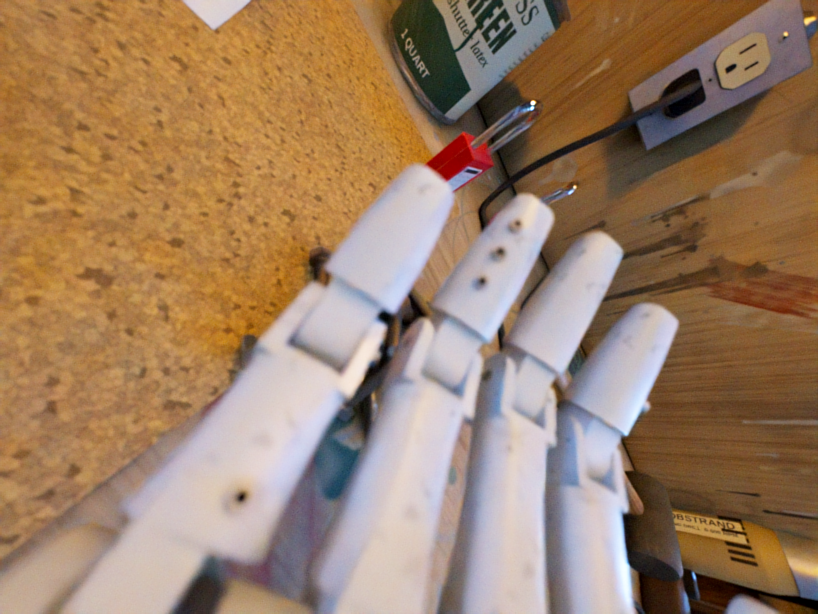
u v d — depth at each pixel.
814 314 0.310
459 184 0.228
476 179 0.318
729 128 0.284
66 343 0.070
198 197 0.101
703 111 0.257
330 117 0.162
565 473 0.054
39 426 0.065
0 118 0.072
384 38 0.245
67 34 0.086
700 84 0.211
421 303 0.144
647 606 0.343
